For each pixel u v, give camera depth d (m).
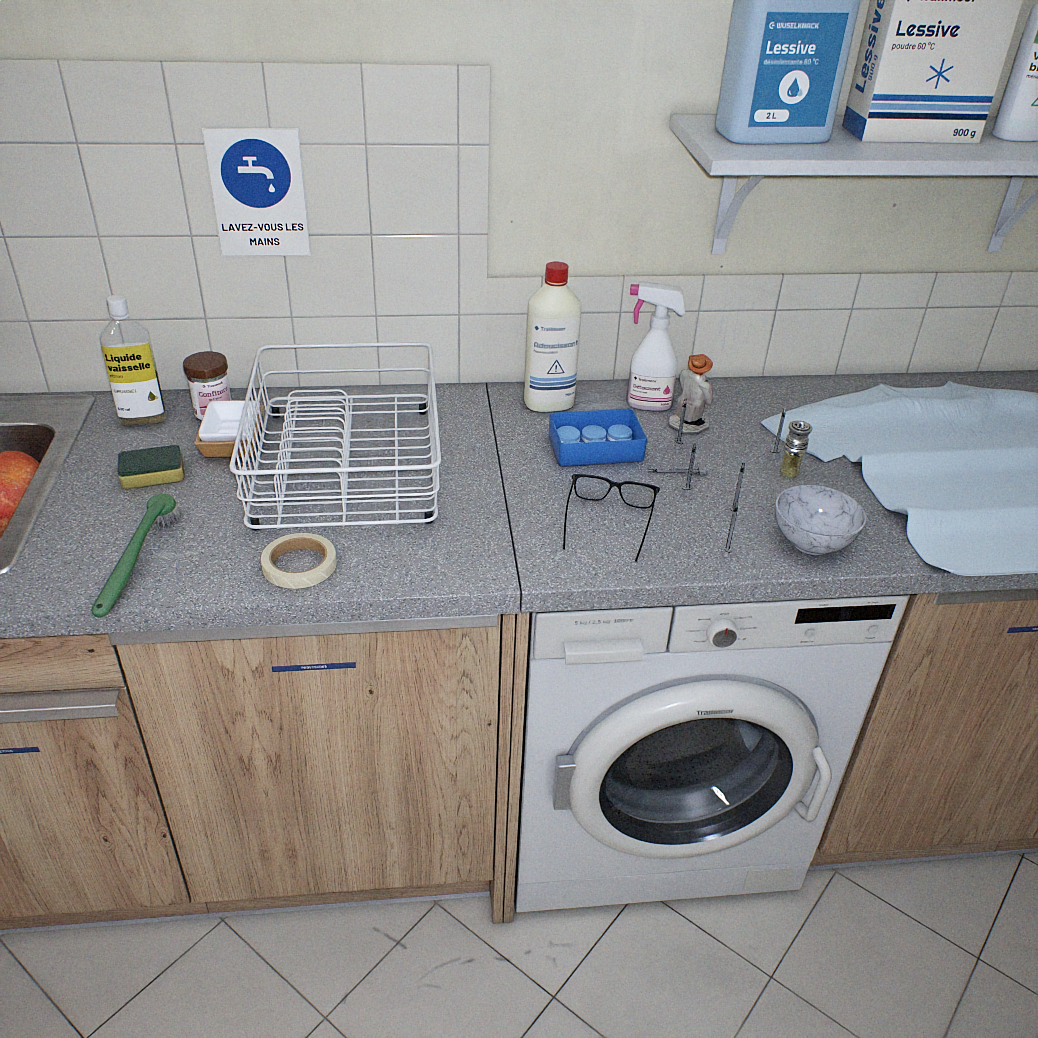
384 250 1.664
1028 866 2.068
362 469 1.365
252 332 1.728
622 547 1.440
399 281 1.701
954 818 1.873
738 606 1.474
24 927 1.868
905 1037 1.768
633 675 1.545
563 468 1.608
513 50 1.503
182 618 1.311
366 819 1.678
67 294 1.651
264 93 1.495
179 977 1.813
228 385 1.678
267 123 1.522
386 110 1.529
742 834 1.763
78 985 1.794
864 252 1.771
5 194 1.543
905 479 1.606
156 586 1.334
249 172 1.561
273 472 1.352
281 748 1.546
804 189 1.687
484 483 1.564
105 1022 1.744
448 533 1.454
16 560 1.368
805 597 1.415
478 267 1.701
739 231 1.721
